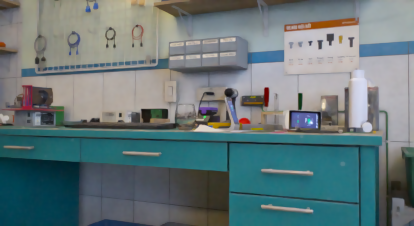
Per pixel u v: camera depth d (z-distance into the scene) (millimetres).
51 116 2090
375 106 1642
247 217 1308
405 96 1775
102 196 2491
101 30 2531
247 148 1314
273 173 1274
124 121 1865
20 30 2850
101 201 2495
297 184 1240
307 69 1961
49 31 2727
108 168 2476
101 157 1575
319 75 1939
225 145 1348
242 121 1867
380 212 1805
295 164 1245
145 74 2377
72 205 2488
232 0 1978
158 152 1462
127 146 1523
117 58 2470
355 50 1867
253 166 1304
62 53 2670
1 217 2030
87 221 2536
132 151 1501
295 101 1986
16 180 2113
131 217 2392
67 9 2661
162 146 1456
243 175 1318
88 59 2571
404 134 1772
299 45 1981
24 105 1964
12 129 1779
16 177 2113
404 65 1780
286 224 1252
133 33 2423
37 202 2239
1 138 1828
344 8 1898
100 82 2523
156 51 2319
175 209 2263
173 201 2270
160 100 2327
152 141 1475
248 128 1713
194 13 2221
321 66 1932
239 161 1325
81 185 2566
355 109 1518
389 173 1794
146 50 2379
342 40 1894
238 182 1325
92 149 1596
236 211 1325
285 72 2008
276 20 2040
